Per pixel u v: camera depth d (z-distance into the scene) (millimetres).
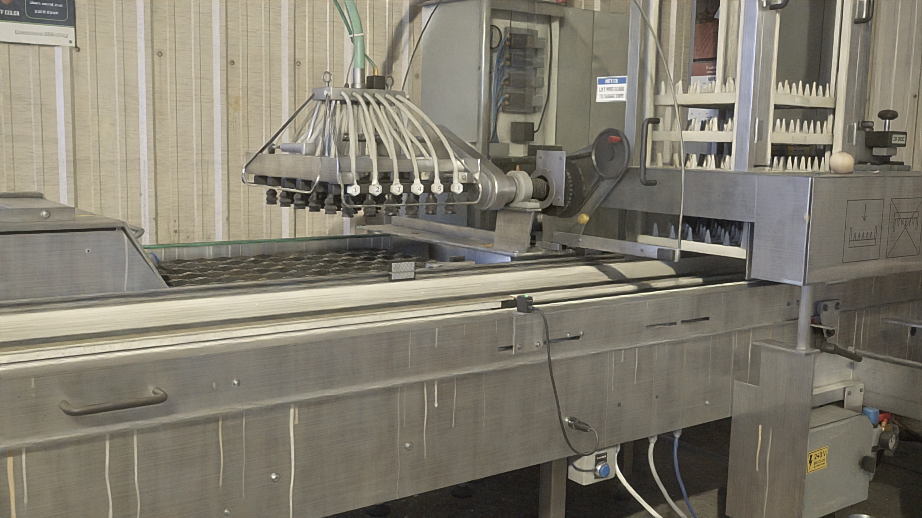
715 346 1814
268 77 2942
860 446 1952
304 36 3001
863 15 2012
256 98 2930
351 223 3167
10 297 1419
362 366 1325
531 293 1952
